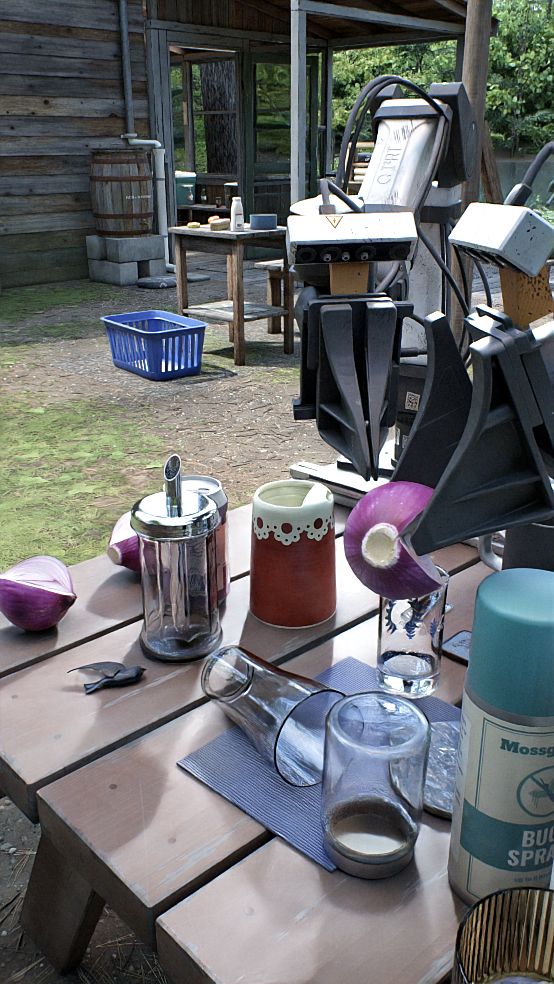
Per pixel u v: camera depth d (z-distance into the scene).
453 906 0.520
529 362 0.458
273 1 8.595
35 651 0.782
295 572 0.796
